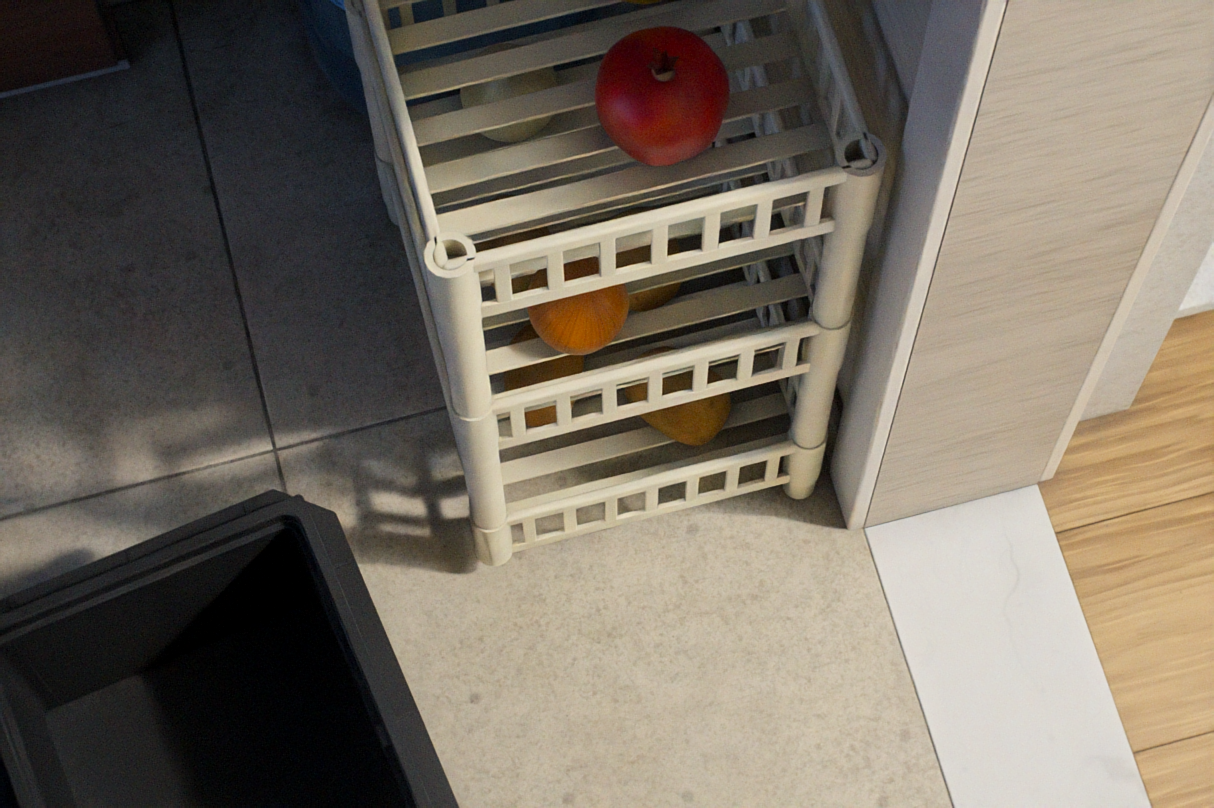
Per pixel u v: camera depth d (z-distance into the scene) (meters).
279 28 2.238
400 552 2.055
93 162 2.189
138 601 1.853
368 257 2.154
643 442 2.049
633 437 2.051
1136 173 1.538
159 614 1.895
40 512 2.069
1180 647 2.024
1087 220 1.585
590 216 2.125
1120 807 1.975
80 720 1.978
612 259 1.553
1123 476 2.079
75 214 2.170
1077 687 2.012
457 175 1.615
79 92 2.215
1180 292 1.875
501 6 1.661
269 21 2.241
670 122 1.557
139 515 2.068
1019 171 1.488
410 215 1.775
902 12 1.512
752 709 2.005
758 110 1.632
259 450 2.088
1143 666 2.018
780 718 2.002
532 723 2.001
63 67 2.076
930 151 1.470
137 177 2.183
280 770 1.963
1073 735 1.997
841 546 2.056
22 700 1.882
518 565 2.051
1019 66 1.360
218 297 2.140
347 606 1.807
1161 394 2.106
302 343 2.124
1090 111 1.437
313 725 1.976
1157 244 1.655
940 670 2.017
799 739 1.996
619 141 1.585
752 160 1.618
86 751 1.969
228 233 2.163
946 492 2.032
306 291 2.142
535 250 1.508
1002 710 2.005
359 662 1.792
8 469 2.083
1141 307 1.882
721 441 2.091
